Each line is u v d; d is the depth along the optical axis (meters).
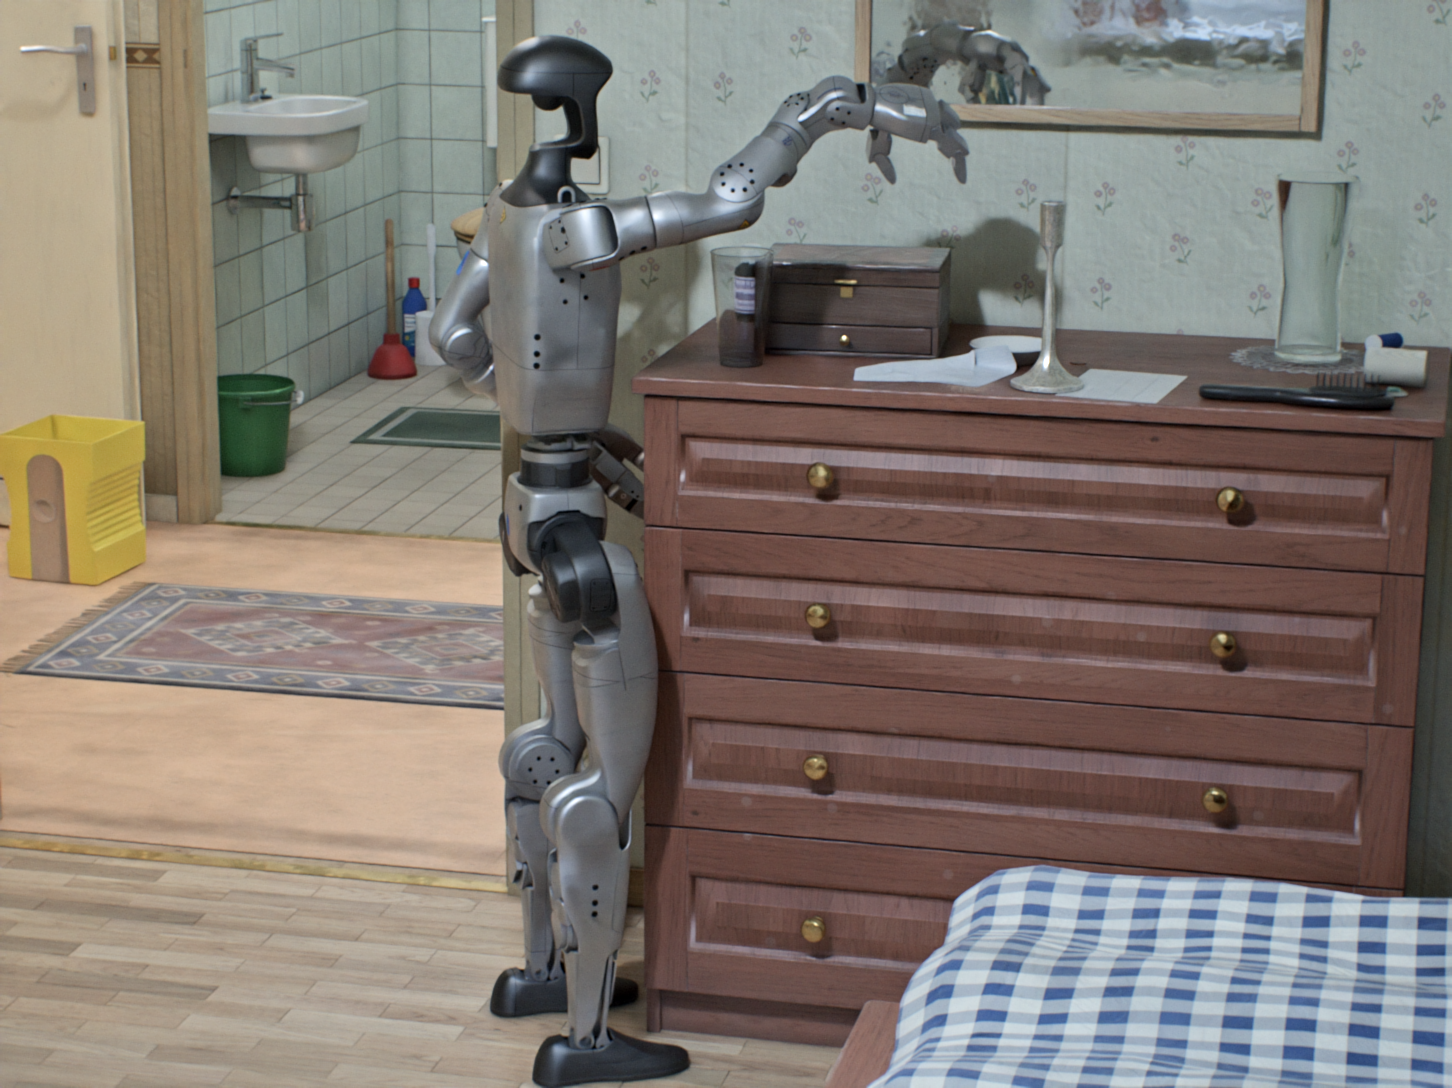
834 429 3.859
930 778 3.944
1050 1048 2.407
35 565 6.341
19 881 4.679
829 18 4.209
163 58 6.566
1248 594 3.788
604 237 3.687
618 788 3.890
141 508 6.662
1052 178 4.191
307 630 5.992
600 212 3.687
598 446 4.142
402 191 8.688
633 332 4.384
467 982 4.308
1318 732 3.810
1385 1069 2.357
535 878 4.145
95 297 6.547
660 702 4.003
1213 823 3.877
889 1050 2.855
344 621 6.055
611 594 3.811
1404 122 4.066
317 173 8.049
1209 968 2.509
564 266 3.717
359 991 4.275
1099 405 3.761
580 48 3.764
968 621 3.881
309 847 4.830
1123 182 4.170
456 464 7.401
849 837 3.988
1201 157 4.138
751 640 3.953
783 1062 4.053
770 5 4.223
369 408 8.022
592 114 3.771
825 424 3.860
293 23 7.818
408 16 8.559
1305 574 3.765
